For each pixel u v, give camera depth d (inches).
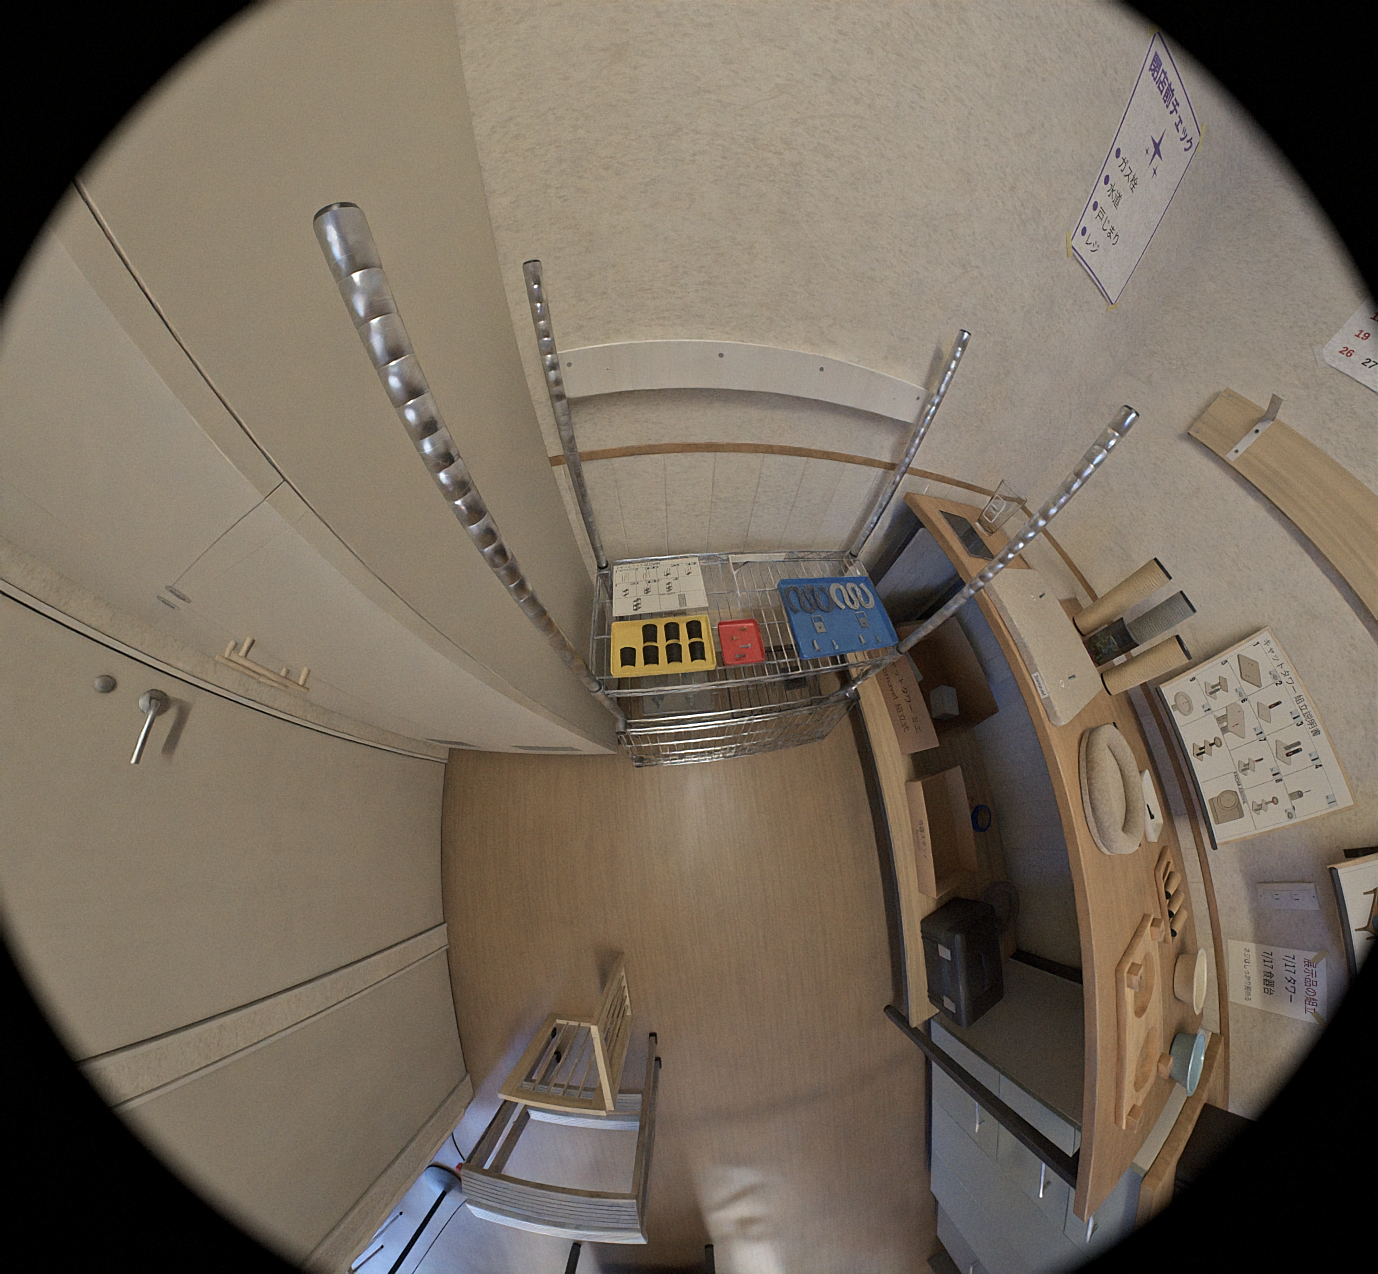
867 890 26.51
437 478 5.32
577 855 30.20
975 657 31.78
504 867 27.66
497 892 25.31
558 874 28.34
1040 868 14.90
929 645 41.50
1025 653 12.46
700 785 36.54
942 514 20.90
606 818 33.47
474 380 8.27
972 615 35.47
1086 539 14.75
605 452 19.18
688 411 17.29
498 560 8.36
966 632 36.96
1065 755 8.62
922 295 8.30
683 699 39.30
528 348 11.50
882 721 34.96
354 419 3.52
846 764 37.52
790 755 38.71
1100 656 11.07
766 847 31.59
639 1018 16.66
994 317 7.56
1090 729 8.66
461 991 14.41
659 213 6.06
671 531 27.28
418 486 6.57
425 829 25.59
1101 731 7.52
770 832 32.75
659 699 37.75
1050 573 17.73
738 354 13.04
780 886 28.33
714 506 25.15
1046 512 7.87
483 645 10.80
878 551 32.18
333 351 2.16
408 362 2.97
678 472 21.71
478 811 31.61
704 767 37.93
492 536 7.68
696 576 26.42
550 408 15.41
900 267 7.19
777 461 21.32
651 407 16.74
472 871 26.32
